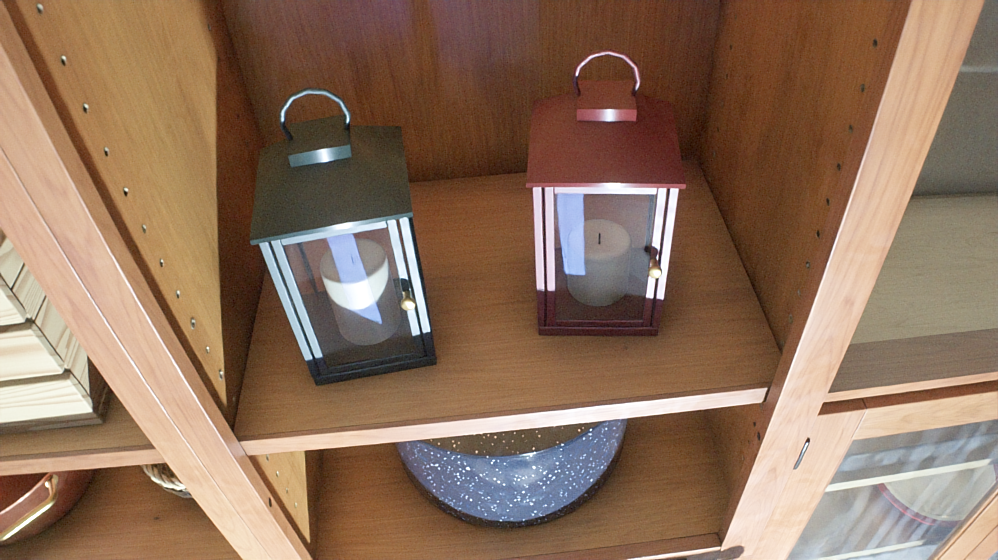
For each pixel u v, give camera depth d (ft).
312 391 2.051
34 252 1.279
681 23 2.349
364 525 2.738
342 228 1.660
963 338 2.240
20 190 1.173
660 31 2.364
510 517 2.633
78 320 1.428
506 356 2.132
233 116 2.173
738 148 2.320
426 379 2.078
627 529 2.726
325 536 2.705
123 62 1.452
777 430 2.094
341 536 2.706
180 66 1.767
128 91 1.474
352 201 1.656
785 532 3.085
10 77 1.017
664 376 2.079
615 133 1.744
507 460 2.284
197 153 1.867
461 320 2.228
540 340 2.172
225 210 2.061
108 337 1.477
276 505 2.171
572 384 2.063
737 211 2.402
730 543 2.659
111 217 1.382
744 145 2.261
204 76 1.937
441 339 2.178
